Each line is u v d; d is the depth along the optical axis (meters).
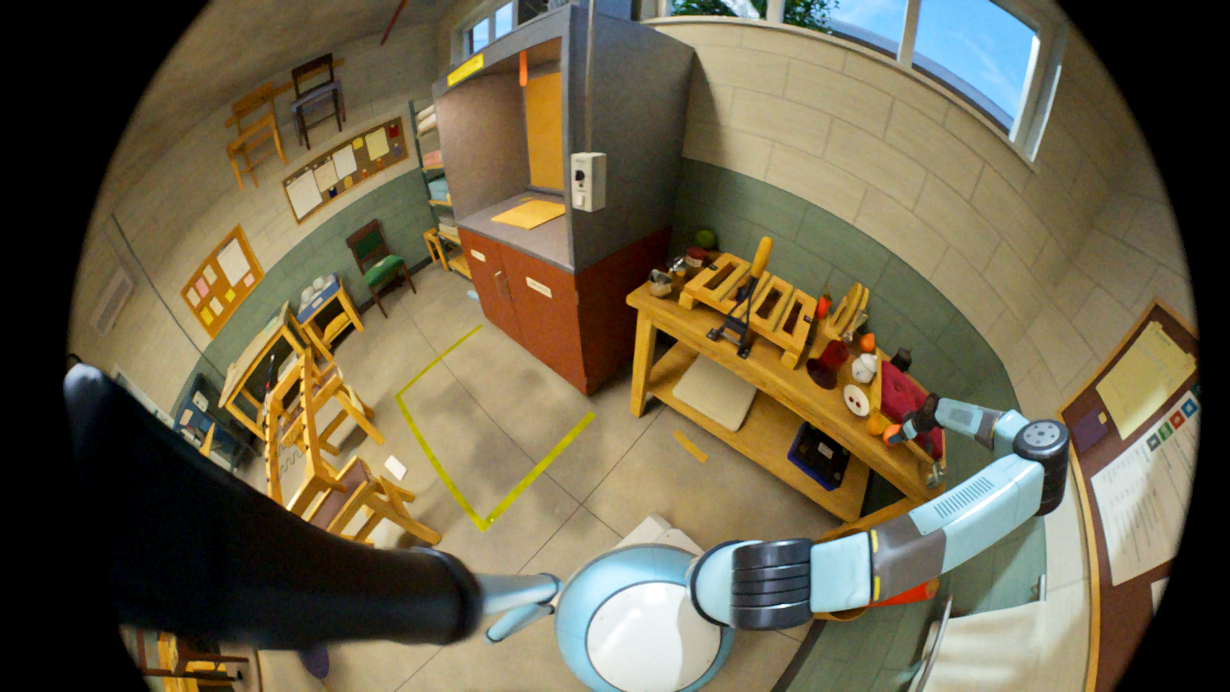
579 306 1.103
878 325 0.923
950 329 0.635
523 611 0.317
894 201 0.565
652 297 0.997
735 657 0.861
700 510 1.332
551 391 1.700
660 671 0.386
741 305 0.882
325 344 1.639
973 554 0.113
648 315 1.044
